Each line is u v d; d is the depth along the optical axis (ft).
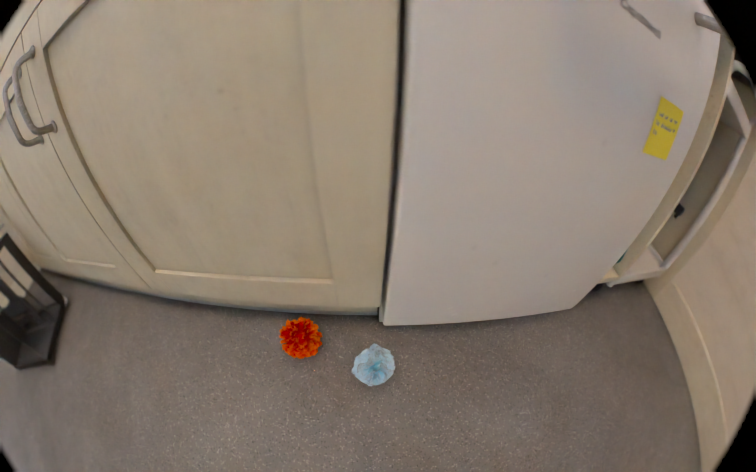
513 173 0.648
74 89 0.368
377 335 1.691
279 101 0.580
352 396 1.377
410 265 0.968
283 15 0.406
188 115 0.575
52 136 0.439
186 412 1.165
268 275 1.160
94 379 1.101
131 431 0.922
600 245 0.870
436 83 0.484
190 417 1.145
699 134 0.412
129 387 1.173
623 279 1.402
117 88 0.442
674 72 0.226
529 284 1.089
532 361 1.446
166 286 1.273
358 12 0.396
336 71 0.506
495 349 1.556
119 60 0.375
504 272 1.008
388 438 1.175
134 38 0.343
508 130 0.551
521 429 1.104
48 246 1.045
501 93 0.481
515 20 0.337
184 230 0.938
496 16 0.341
